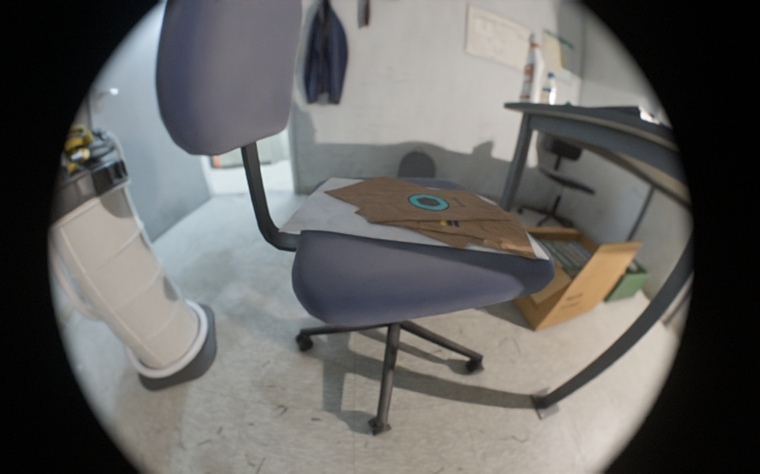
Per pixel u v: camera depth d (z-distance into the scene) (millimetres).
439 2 864
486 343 620
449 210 373
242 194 1723
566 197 1542
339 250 258
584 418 334
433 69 1174
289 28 236
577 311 638
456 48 1070
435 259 250
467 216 355
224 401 417
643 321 190
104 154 221
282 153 3001
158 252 937
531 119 503
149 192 950
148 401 333
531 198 1770
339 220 322
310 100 1233
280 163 2823
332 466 331
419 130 1441
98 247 221
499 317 711
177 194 1221
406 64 1159
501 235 305
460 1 841
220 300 717
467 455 343
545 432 344
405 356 593
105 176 216
